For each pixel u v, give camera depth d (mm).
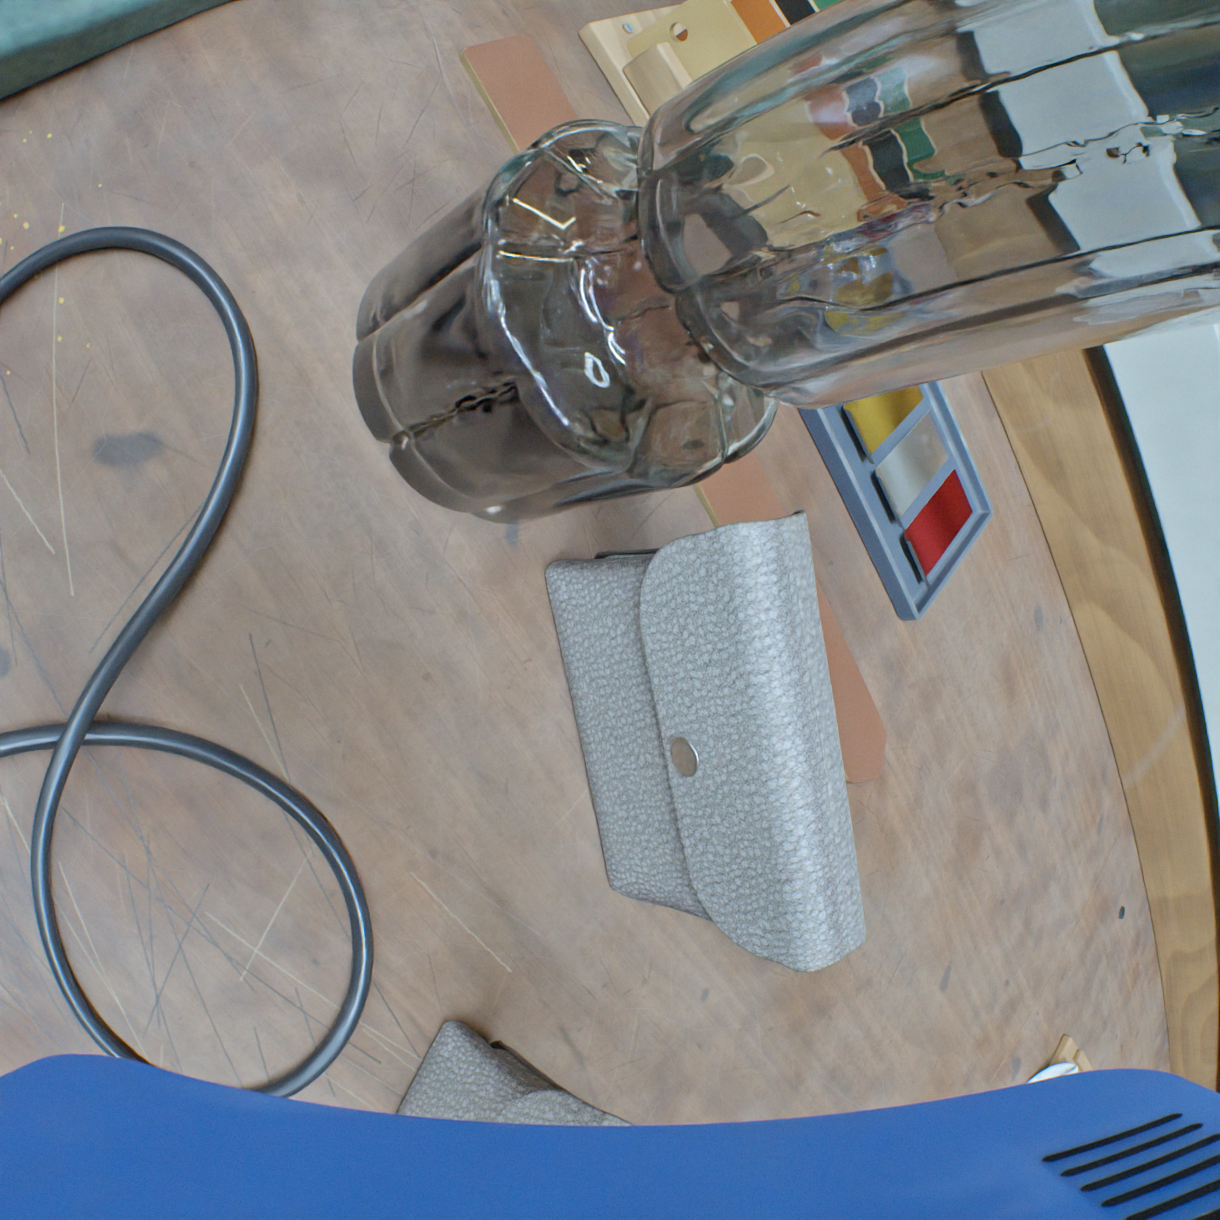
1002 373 482
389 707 263
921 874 436
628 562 263
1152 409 420
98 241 196
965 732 464
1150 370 407
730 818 244
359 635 257
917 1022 435
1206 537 441
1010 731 497
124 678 211
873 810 410
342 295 255
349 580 256
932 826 442
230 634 232
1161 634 514
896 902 421
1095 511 497
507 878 286
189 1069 208
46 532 196
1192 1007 707
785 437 380
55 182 187
